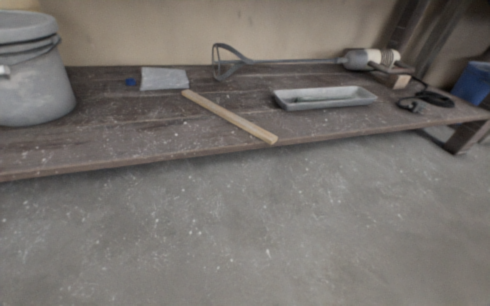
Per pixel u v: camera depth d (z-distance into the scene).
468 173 0.813
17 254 0.464
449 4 1.023
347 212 0.625
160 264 0.474
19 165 0.395
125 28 0.780
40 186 0.603
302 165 0.766
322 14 0.955
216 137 0.514
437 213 0.651
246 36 0.920
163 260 0.481
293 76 0.879
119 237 0.512
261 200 0.632
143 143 0.474
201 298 0.431
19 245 0.479
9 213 0.534
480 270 0.525
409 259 0.532
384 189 0.710
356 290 0.467
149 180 0.653
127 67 0.800
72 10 0.709
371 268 0.507
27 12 0.490
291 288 0.459
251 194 0.646
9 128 0.473
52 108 0.495
